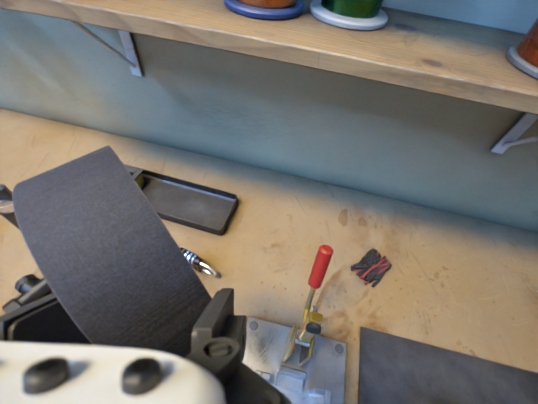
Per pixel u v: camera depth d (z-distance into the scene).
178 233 0.552
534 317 0.510
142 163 0.663
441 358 0.449
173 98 0.593
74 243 0.099
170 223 0.565
